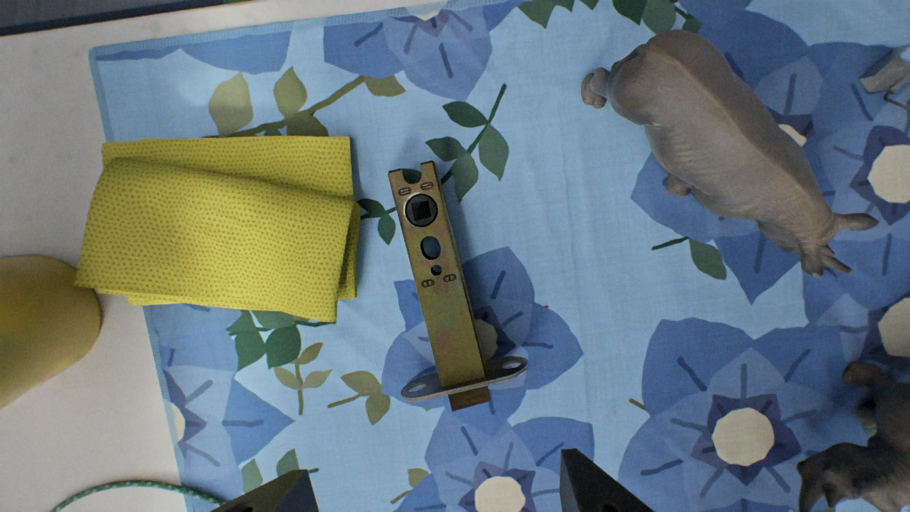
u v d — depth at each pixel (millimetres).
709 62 160
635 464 240
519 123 218
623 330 231
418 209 223
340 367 233
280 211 202
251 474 241
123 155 217
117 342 232
